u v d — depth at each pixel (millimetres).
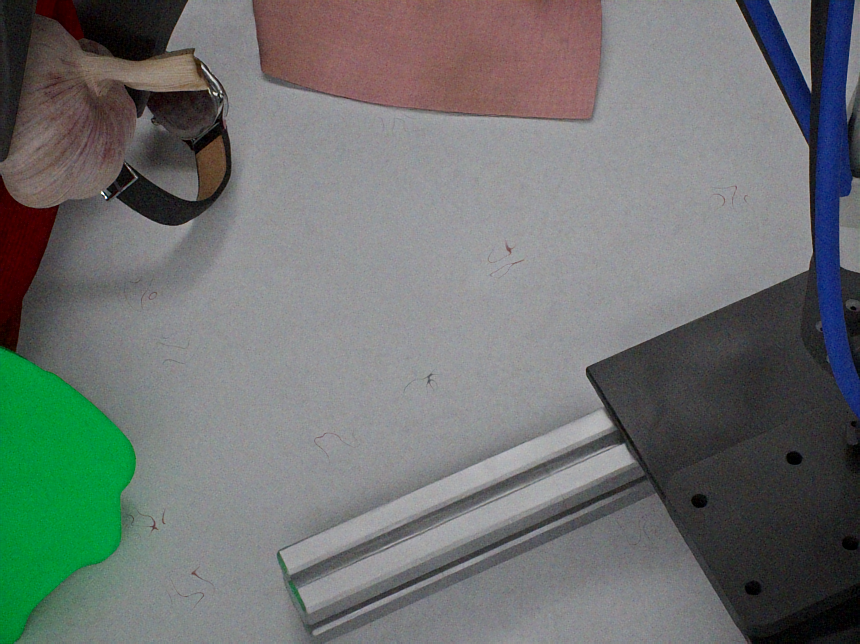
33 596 832
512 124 970
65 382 846
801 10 995
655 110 968
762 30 611
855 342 700
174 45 1013
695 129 960
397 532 828
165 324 923
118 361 914
